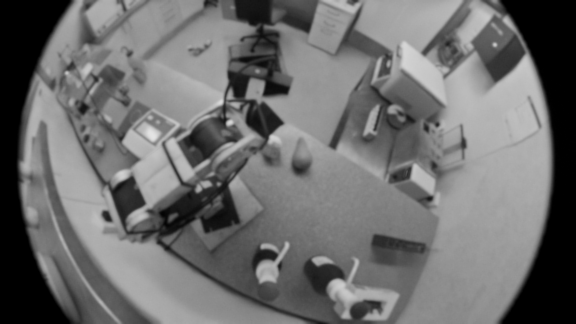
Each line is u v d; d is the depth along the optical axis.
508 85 0.260
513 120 0.260
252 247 0.525
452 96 0.863
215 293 0.453
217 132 0.213
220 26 2.001
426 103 0.925
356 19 1.824
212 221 0.511
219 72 1.751
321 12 1.506
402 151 0.887
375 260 0.554
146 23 1.248
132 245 0.381
